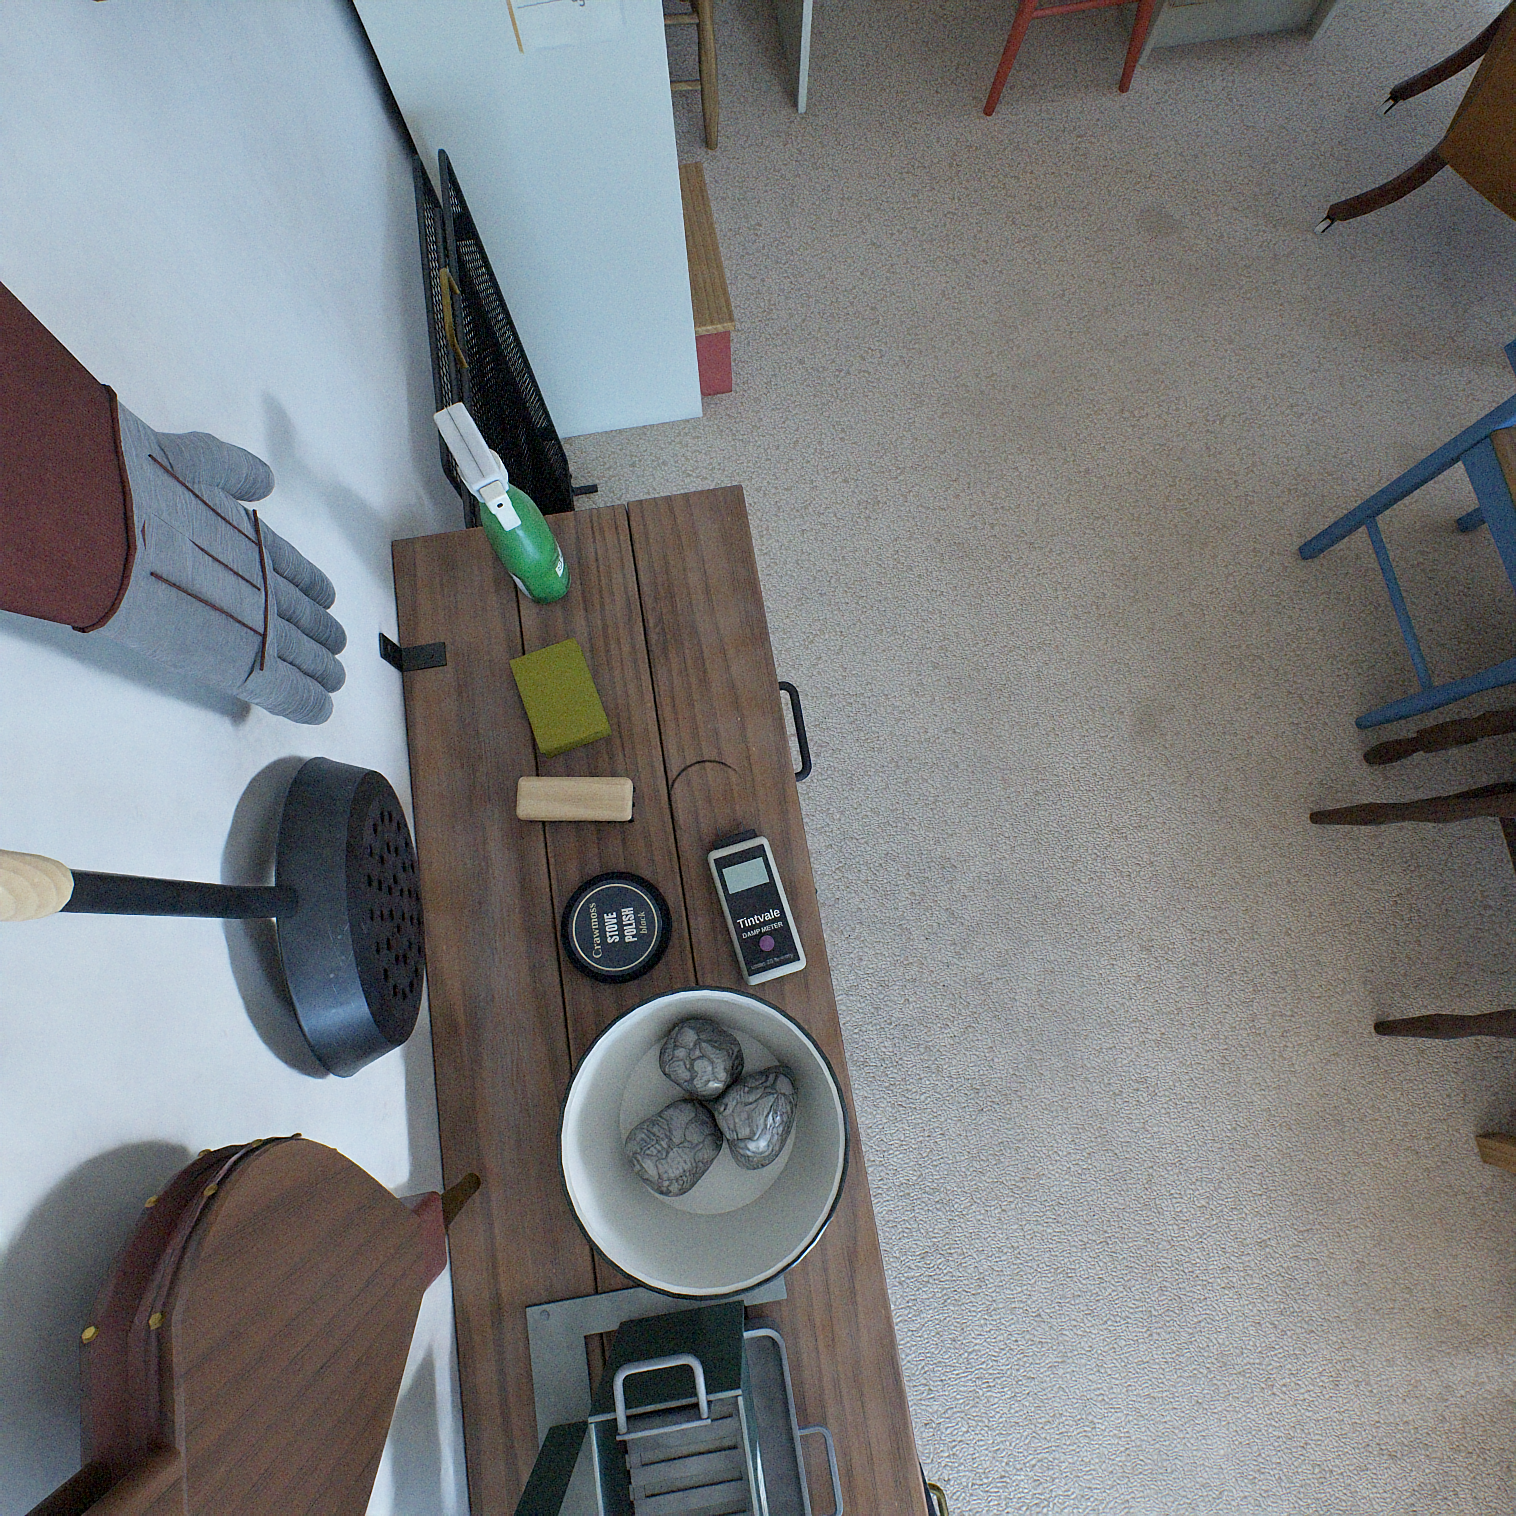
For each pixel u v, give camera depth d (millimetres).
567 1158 635
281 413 637
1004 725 1602
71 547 319
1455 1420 1353
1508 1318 1383
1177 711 1605
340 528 711
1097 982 1500
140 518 357
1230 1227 1415
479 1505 650
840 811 1569
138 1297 297
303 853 483
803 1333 674
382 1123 613
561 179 1166
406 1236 475
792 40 1834
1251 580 1661
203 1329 299
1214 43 1942
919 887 1538
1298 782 1575
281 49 753
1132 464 1716
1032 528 1687
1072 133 1891
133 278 481
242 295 606
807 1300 679
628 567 815
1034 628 1643
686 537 821
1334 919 1521
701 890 749
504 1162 702
